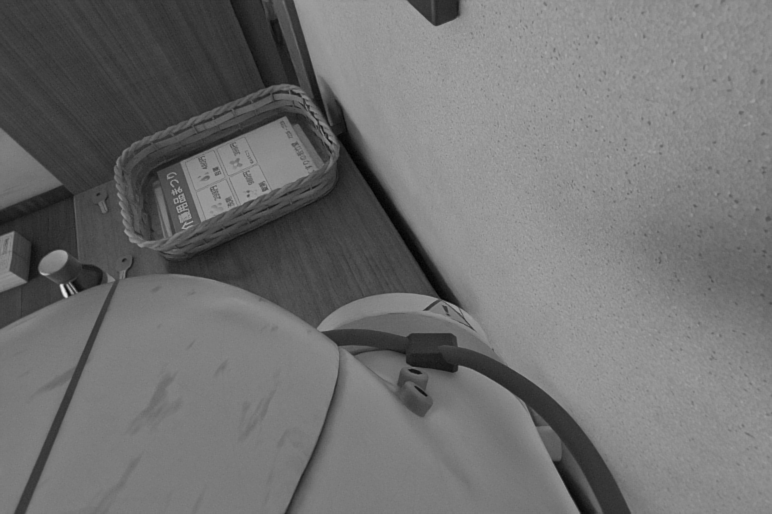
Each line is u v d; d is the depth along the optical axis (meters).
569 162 0.227
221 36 1.810
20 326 0.053
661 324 0.215
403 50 0.366
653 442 0.270
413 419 0.071
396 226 0.719
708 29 0.135
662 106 0.161
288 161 0.695
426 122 0.390
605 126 0.192
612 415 0.305
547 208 0.266
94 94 1.769
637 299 0.224
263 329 0.064
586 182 0.221
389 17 0.363
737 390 0.188
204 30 1.766
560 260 0.279
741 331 0.173
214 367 0.053
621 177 0.197
